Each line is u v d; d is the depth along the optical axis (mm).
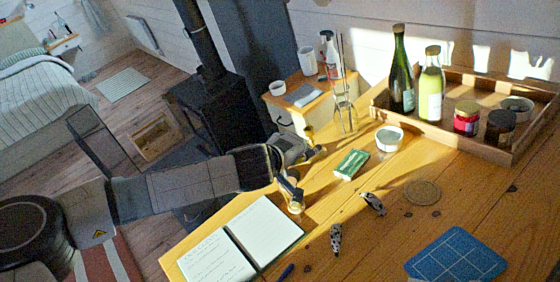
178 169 480
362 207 920
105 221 424
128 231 2204
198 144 2504
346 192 976
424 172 948
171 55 4060
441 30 1173
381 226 859
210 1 2349
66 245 402
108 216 423
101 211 417
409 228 832
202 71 1894
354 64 1629
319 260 838
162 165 2655
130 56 5127
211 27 2667
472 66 1165
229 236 975
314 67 1708
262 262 870
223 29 2455
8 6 4234
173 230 2093
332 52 1552
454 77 1186
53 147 3353
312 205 976
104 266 2025
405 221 850
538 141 916
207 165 496
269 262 866
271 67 2234
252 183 520
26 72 3929
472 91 1135
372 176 994
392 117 1115
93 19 4762
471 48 1129
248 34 2209
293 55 1943
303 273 824
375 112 1168
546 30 936
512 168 875
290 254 877
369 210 906
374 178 985
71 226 400
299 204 949
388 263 781
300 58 1681
